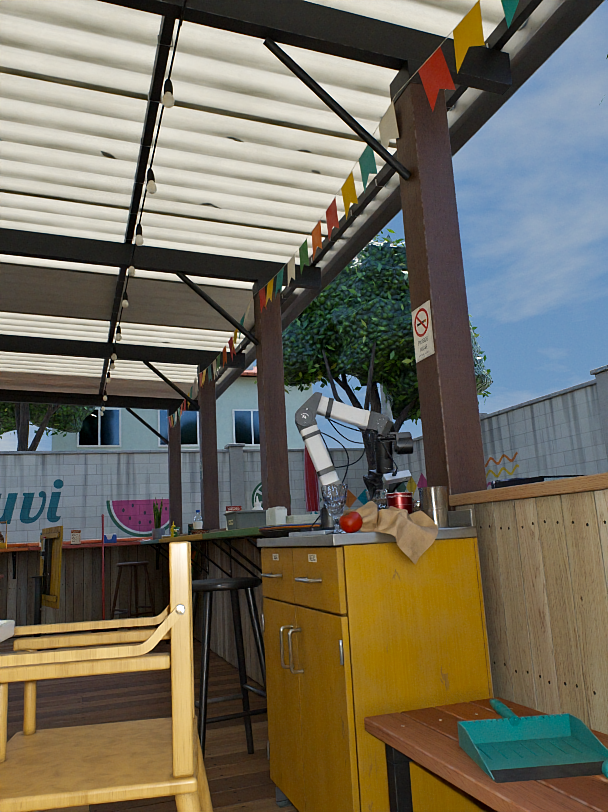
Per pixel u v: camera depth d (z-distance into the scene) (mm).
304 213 3872
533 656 1692
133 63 2635
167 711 3630
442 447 2096
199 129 3053
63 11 2387
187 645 992
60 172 3433
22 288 4896
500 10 2408
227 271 4205
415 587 1798
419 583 1804
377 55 2328
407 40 2370
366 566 1765
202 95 2857
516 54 2515
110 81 2749
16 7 2353
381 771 1670
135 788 935
